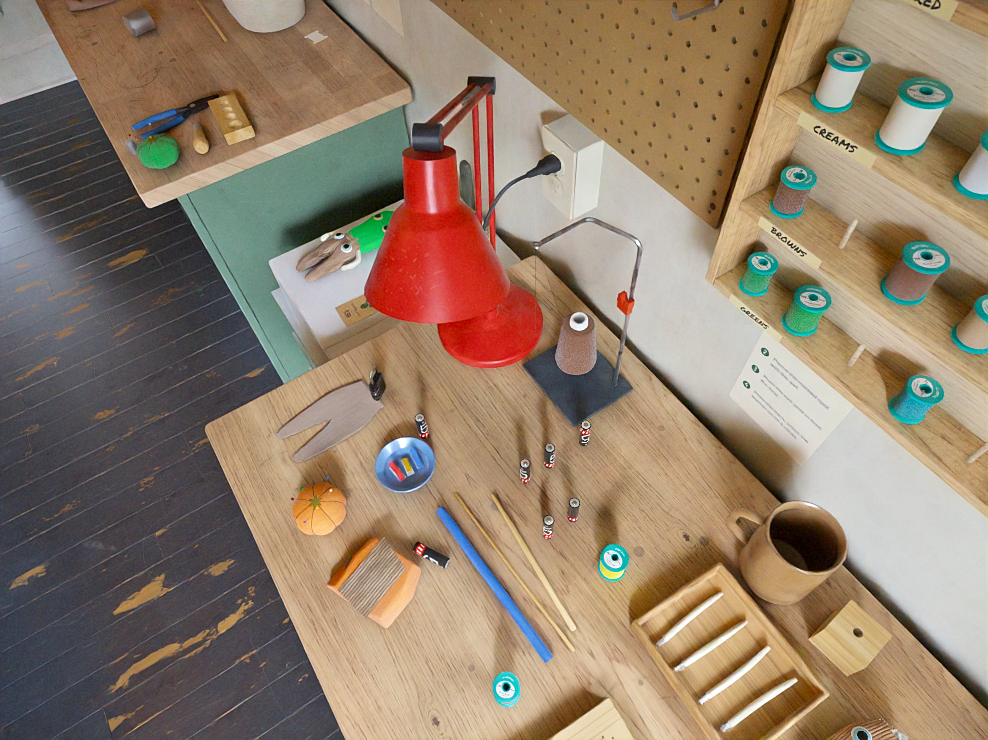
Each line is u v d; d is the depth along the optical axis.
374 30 1.353
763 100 0.543
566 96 0.841
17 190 2.466
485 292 0.570
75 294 2.156
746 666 0.745
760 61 0.571
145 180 1.141
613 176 0.880
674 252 0.846
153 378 1.950
